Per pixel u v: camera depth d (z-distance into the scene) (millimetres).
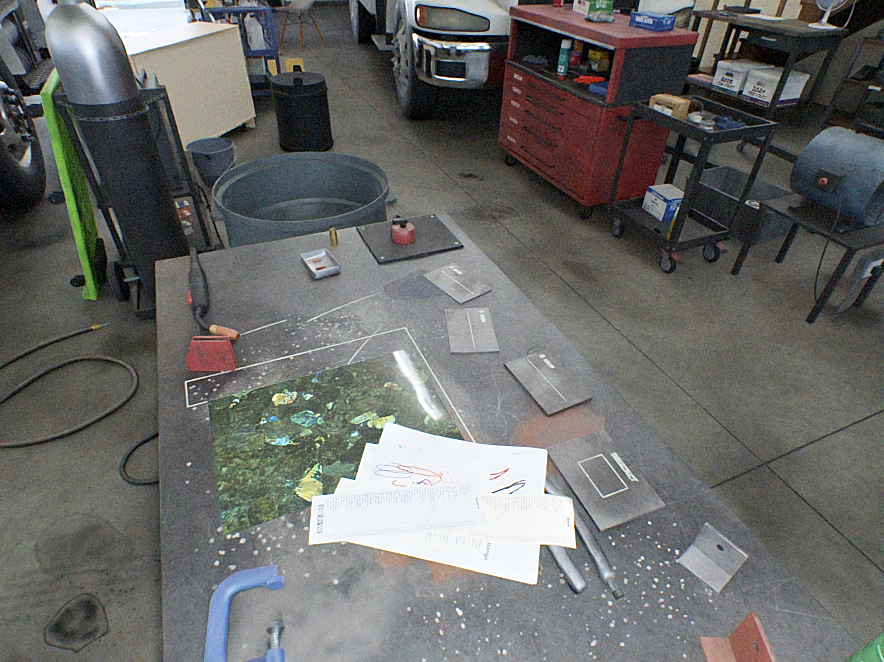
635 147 3168
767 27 4671
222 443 868
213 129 4147
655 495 809
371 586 694
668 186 3179
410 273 1298
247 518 763
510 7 3508
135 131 2029
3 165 2931
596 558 718
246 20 4941
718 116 2669
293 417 917
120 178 2086
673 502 807
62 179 2241
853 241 2387
